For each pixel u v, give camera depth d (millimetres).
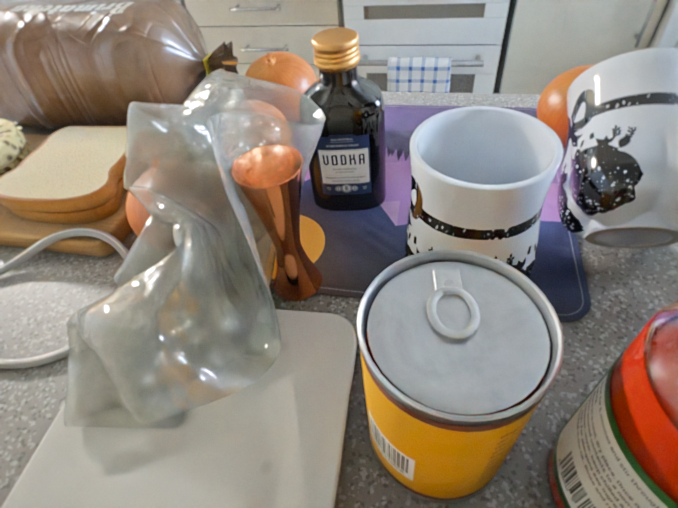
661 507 138
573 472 184
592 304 288
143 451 230
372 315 171
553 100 366
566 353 266
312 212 374
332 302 308
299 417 235
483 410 142
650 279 297
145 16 411
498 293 173
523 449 230
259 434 231
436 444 158
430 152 269
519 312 166
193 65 450
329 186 348
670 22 1311
